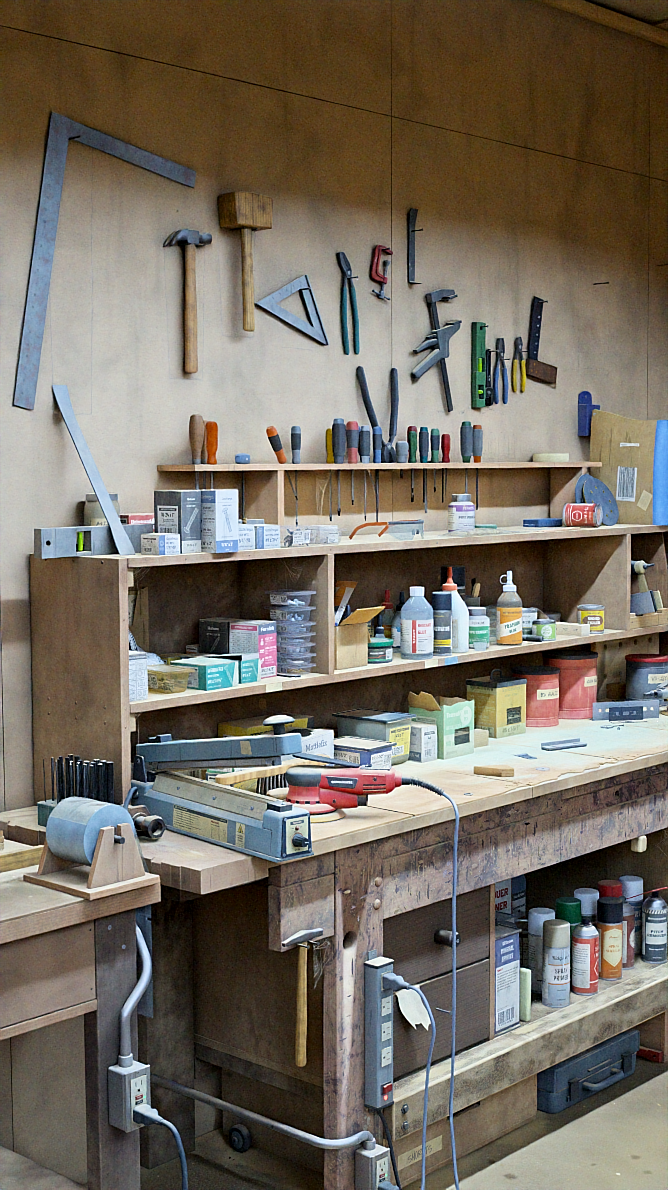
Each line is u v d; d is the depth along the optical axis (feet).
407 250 13.581
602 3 15.373
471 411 14.333
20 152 10.651
